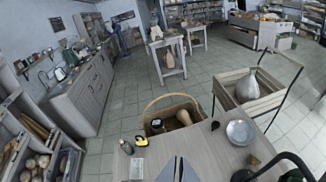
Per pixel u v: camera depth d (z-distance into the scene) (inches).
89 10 143.03
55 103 48.78
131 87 104.42
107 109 87.42
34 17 48.20
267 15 93.27
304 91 49.32
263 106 28.13
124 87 107.30
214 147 16.00
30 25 45.45
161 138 19.72
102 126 73.96
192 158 15.63
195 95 77.92
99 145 61.76
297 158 3.78
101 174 46.93
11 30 31.79
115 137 64.79
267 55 94.85
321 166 17.49
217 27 213.80
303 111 40.78
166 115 39.93
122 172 15.81
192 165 14.77
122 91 102.74
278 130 41.18
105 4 172.15
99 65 96.55
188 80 93.06
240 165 12.54
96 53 96.19
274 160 5.68
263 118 49.61
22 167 25.25
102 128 72.48
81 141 66.08
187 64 114.14
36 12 49.48
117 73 136.66
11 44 32.66
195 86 85.25
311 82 51.21
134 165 16.51
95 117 69.37
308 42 96.52
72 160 46.89
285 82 61.80
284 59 82.36
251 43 105.24
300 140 31.71
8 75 25.70
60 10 77.32
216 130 18.20
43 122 40.98
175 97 81.13
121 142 16.24
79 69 71.57
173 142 18.59
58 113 52.42
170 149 17.69
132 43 206.75
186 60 121.48
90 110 66.25
